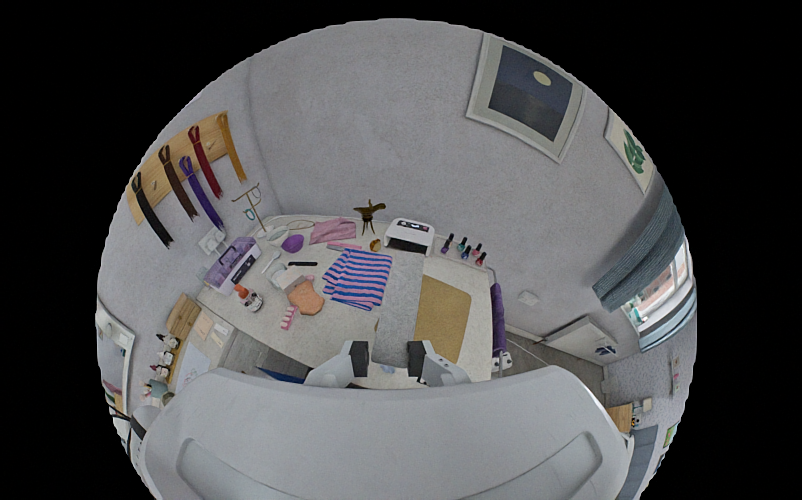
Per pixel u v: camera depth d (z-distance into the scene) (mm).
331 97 183
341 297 420
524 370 1142
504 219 534
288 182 560
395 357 96
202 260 365
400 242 556
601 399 945
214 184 222
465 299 466
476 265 546
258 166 408
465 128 264
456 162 397
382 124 309
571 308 761
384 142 380
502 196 449
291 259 491
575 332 822
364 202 662
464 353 390
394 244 547
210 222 331
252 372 363
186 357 262
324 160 461
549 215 405
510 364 925
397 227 515
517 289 862
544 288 753
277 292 424
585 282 543
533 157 248
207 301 377
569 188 255
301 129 299
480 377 363
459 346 395
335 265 481
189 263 297
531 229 508
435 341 396
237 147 218
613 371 941
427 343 94
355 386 1010
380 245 514
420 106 224
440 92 157
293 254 504
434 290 469
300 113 223
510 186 396
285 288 363
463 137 298
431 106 217
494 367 907
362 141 381
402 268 117
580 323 755
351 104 225
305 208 727
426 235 508
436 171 456
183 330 272
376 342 99
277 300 411
